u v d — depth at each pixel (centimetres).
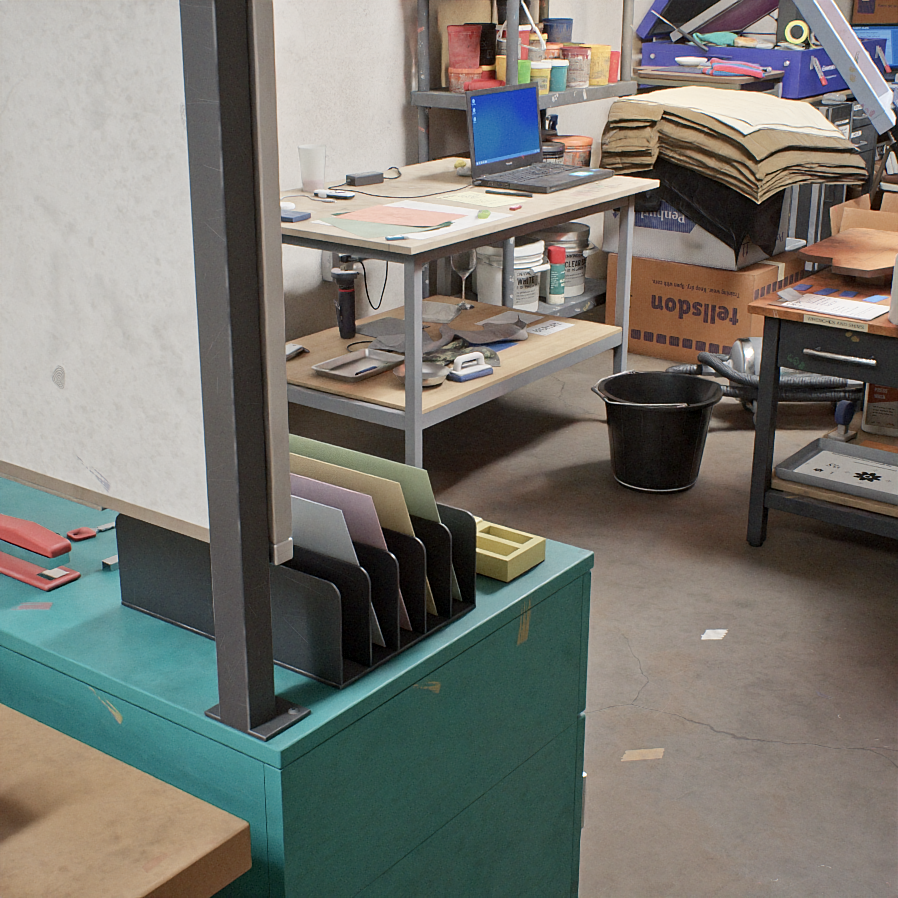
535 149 437.7
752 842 239.2
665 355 509.2
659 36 603.4
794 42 571.2
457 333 422.0
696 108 478.4
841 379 428.9
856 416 398.2
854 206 492.2
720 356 450.0
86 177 98.6
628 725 274.4
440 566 115.2
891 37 730.9
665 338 507.4
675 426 377.3
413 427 354.3
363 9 461.7
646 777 257.5
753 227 477.0
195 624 114.2
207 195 88.1
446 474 401.1
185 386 98.4
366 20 463.9
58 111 98.5
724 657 300.3
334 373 377.7
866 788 254.4
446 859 119.6
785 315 329.2
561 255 506.9
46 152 100.4
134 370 101.1
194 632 114.4
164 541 113.7
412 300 343.5
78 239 100.9
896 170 683.6
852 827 243.3
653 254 503.6
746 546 354.7
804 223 589.3
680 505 380.0
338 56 456.6
